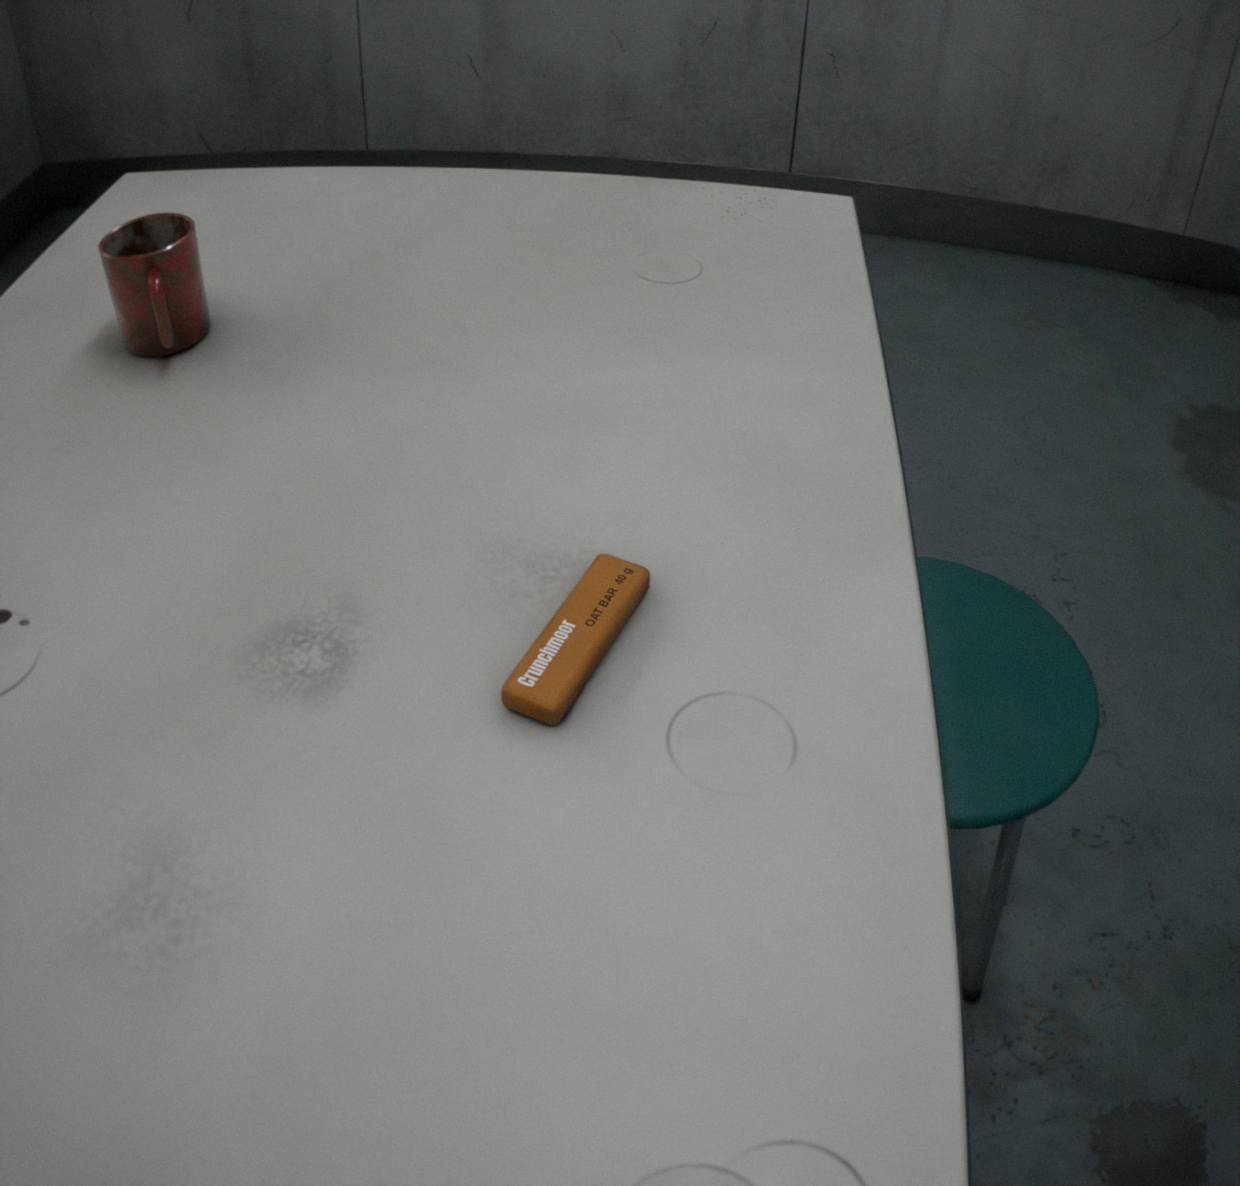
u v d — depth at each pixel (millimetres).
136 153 2620
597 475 734
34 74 2450
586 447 755
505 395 796
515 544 684
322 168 1094
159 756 557
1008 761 936
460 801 549
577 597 628
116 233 798
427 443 753
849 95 2402
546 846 532
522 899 511
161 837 522
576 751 574
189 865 512
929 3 2211
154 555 666
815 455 759
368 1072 444
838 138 2484
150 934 482
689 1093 444
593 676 611
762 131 2494
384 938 492
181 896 499
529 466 738
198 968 472
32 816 523
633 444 759
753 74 2392
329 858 521
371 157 2613
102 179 2672
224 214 1016
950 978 484
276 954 481
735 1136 430
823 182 2568
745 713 596
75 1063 431
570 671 589
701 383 815
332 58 2427
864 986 482
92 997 455
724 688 608
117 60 2427
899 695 608
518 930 499
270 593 646
